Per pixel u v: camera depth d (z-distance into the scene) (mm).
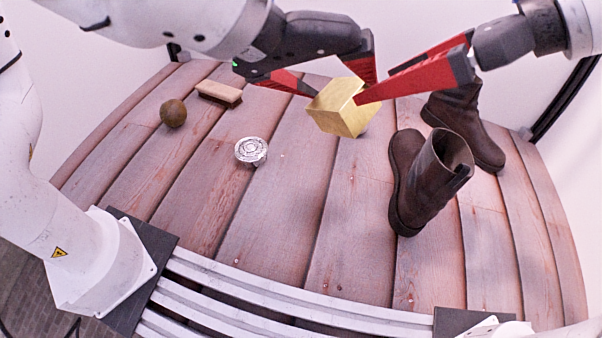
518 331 191
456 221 429
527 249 381
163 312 307
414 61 274
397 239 406
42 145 407
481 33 134
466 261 374
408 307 328
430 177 302
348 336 303
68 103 457
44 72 363
